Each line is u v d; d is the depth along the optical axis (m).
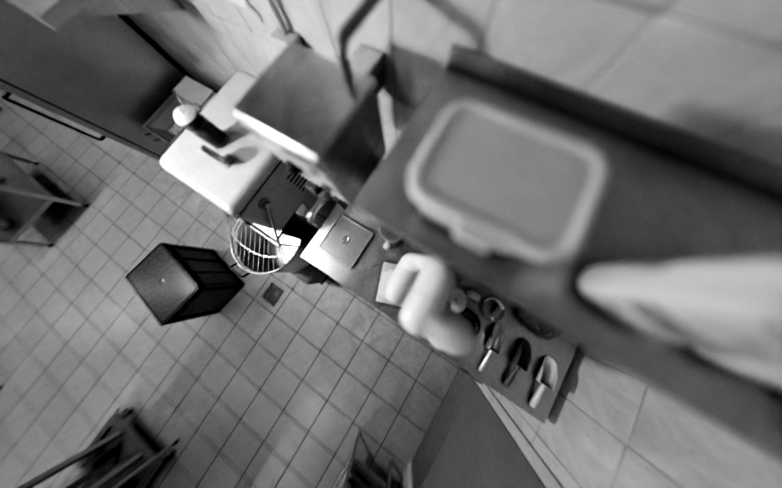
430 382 1.529
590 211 0.184
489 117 0.215
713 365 0.236
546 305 0.264
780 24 0.179
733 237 0.264
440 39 0.339
